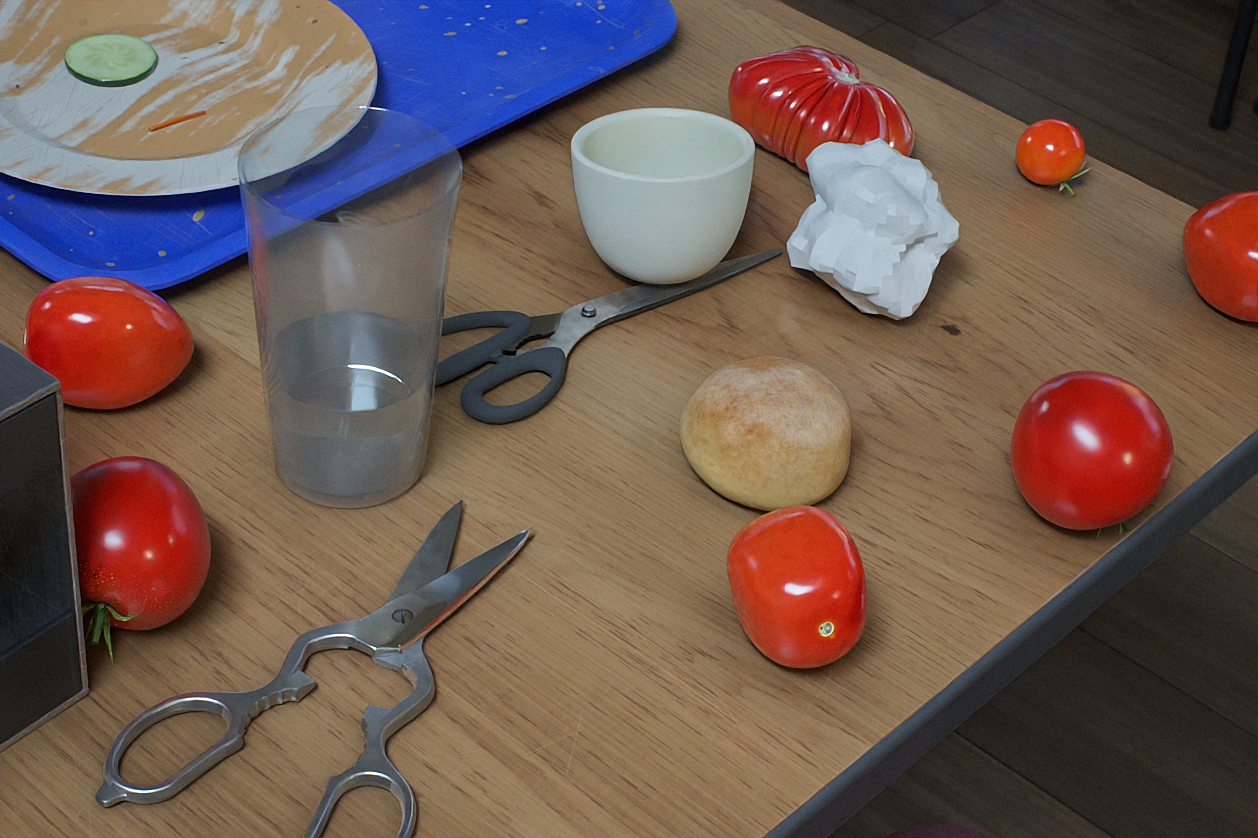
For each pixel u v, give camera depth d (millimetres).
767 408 982
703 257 1092
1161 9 2940
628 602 951
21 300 1074
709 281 1123
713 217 1078
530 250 1136
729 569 918
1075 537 1004
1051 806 1887
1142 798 1901
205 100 1196
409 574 946
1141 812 1889
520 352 1063
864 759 896
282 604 934
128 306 986
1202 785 1917
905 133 1191
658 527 988
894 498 1014
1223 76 2690
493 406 1026
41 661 856
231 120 1184
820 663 909
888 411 1061
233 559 952
